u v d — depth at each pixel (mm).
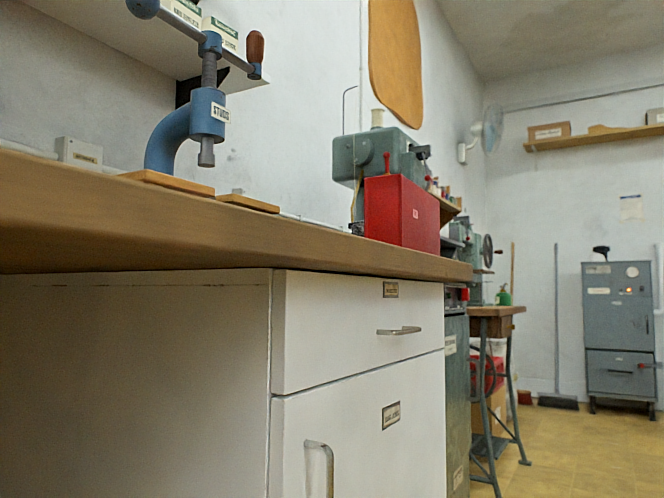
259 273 504
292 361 492
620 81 3784
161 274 579
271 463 479
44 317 696
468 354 1518
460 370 1430
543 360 3896
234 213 340
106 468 600
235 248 340
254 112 1445
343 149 1493
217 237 324
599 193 3793
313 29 1767
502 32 3524
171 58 1073
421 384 823
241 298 513
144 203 273
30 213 219
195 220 307
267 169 1491
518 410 3464
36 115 885
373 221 758
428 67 2952
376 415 662
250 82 1190
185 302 555
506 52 3812
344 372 587
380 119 1487
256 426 489
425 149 1422
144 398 576
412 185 790
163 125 537
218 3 1326
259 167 1456
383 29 2337
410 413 773
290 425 484
